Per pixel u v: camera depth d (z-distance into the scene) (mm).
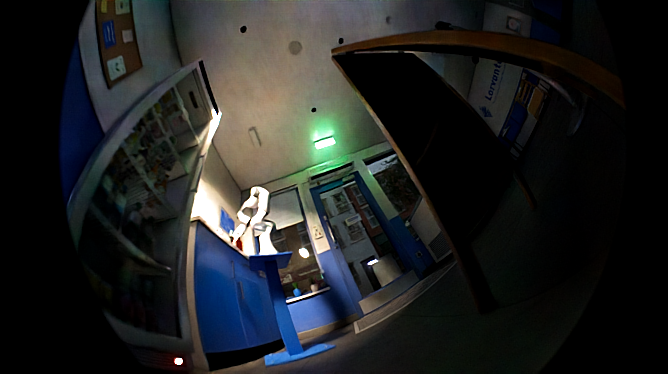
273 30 1732
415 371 128
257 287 1106
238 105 2050
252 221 1217
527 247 214
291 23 1777
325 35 2051
